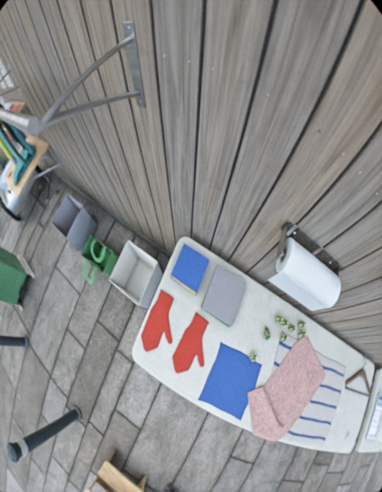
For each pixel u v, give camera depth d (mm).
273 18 158
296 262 439
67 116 246
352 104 167
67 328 1467
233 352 797
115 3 211
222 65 269
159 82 366
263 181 444
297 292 504
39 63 403
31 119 169
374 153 184
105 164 892
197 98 361
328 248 450
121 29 267
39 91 572
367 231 301
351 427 608
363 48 91
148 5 210
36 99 646
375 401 625
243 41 213
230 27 203
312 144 281
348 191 284
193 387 751
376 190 222
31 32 261
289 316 843
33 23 232
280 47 187
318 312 796
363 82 127
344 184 282
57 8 204
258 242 678
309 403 703
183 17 217
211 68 285
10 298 1262
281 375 756
